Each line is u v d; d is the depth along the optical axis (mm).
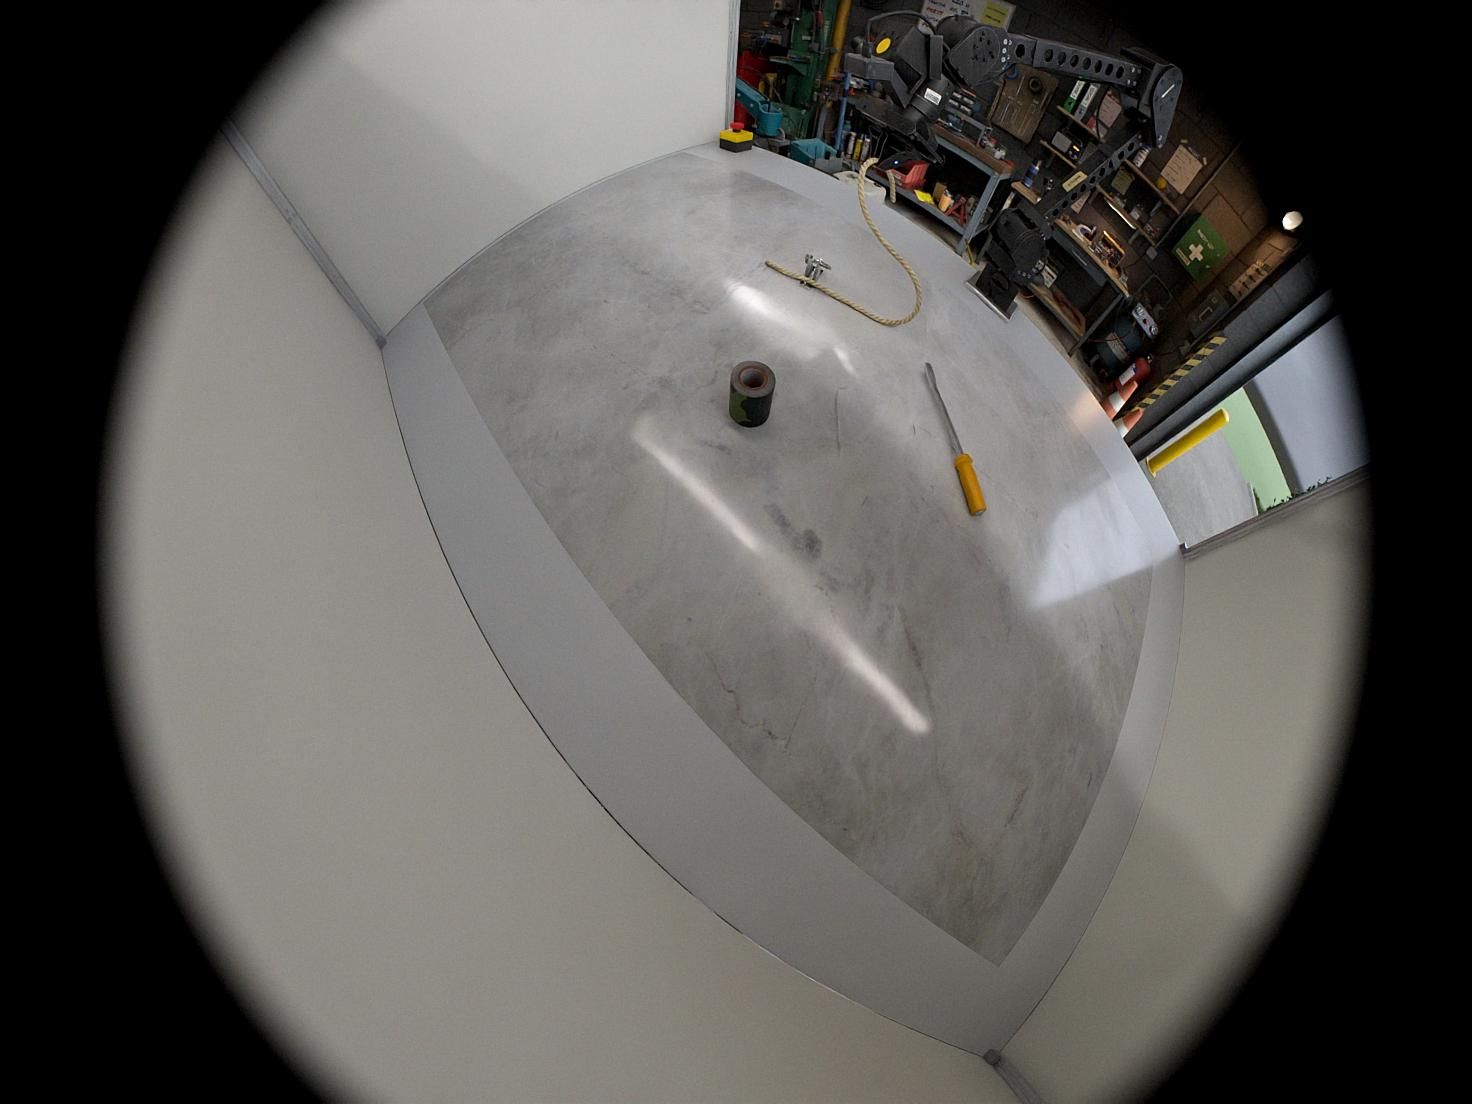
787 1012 170
